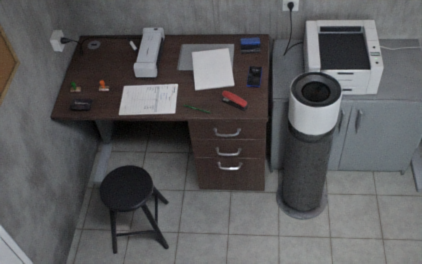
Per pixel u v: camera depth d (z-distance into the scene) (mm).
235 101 2504
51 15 2621
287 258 2798
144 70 2673
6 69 2144
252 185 3012
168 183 3171
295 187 2767
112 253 2892
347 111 2628
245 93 2598
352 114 2643
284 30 2856
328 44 2610
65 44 2813
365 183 3069
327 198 2999
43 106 2545
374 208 2956
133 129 3474
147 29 2856
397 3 2654
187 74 2717
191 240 2909
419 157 3114
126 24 2905
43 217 2564
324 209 2976
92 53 2881
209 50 2809
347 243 2829
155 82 2696
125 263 2847
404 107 2571
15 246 1437
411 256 2753
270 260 2798
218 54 2783
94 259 2876
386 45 2811
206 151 2769
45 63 2560
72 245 2942
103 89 2670
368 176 3099
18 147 2291
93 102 2634
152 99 2617
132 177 2673
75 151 2989
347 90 2539
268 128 3396
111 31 2956
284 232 2900
